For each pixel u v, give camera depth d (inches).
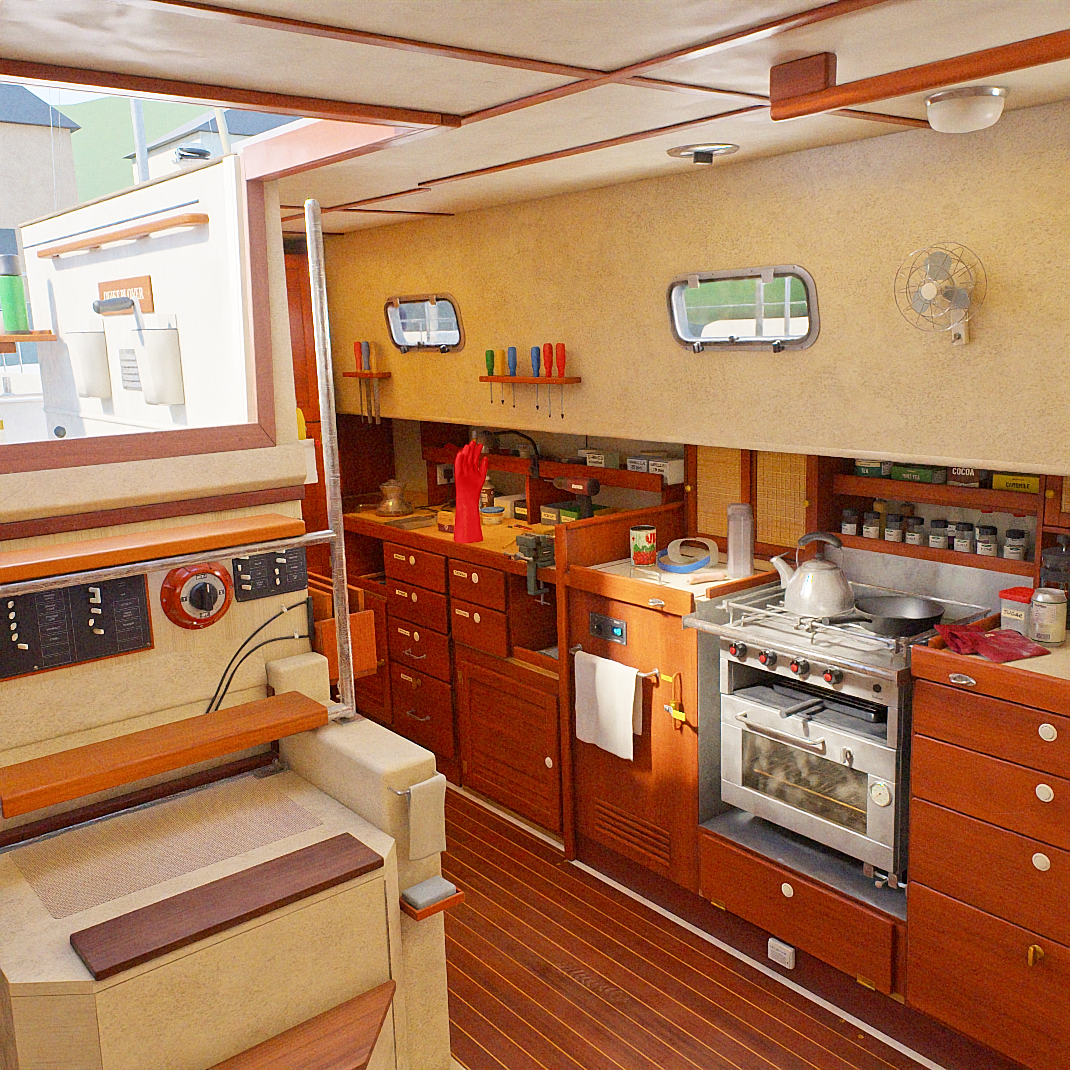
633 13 48.61
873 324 91.25
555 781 128.77
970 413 87.22
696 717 107.57
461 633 140.44
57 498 84.69
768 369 101.54
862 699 99.09
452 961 107.88
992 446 86.74
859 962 95.26
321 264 86.86
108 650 89.51
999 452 86.45
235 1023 73.57
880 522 117.30
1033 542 109.10
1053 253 78.08
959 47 57.64
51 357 149.10
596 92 64.77
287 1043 74.08
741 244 99.03
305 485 160.39
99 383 130.54
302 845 82.92
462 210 127.23
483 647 136.86
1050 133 75.56
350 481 187.11
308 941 76.40
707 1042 94.80
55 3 44.95
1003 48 49.83
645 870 117.41
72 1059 67.95
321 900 76.75
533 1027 97.50
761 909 103.59
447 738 147.08
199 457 91.58
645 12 48.53
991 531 103.91
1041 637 87.86
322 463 161.50
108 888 77.65
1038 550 97.49
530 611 134.08
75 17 46.92
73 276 136.11
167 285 112.25
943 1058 90.85
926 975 89.98
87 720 88.72
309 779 94.53
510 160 90.04
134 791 91.96
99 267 127.95
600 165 94.72
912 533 110.19
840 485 116.22
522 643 133.92
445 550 141.62
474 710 140.92
